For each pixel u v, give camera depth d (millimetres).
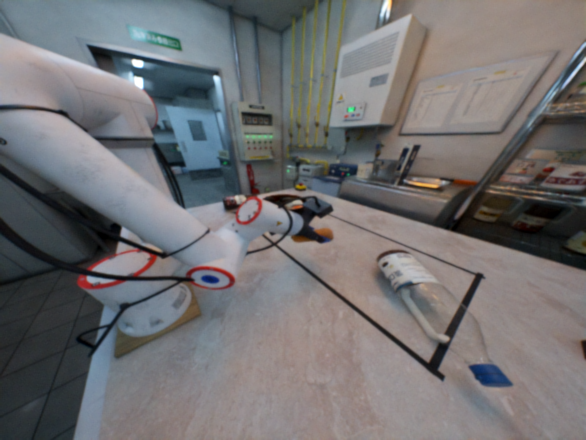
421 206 927
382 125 1303
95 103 230
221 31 1577
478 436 249
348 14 1327
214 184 3998
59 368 774
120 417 267
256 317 417
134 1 1238
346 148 1681
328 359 337
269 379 309
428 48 1071
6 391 704
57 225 1258
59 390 706
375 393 292
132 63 2571
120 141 281
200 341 368
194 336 378
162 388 299
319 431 254
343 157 1826
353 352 348
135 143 298
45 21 1087
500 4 836
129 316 341
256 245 703
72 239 1349
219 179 4508
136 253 366
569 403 280
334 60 1533
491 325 397
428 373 316
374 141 1449
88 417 269
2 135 157
